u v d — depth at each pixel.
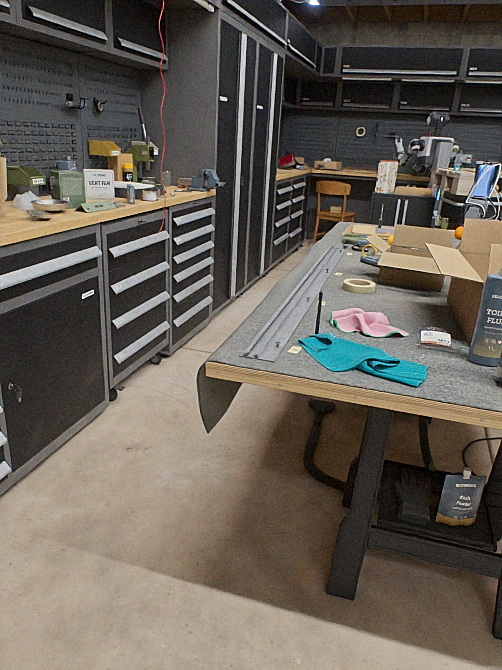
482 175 2.094
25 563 1.622
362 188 6.742
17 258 1.758
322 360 1.226
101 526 1.790
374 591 1.594
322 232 6.680
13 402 1.854
